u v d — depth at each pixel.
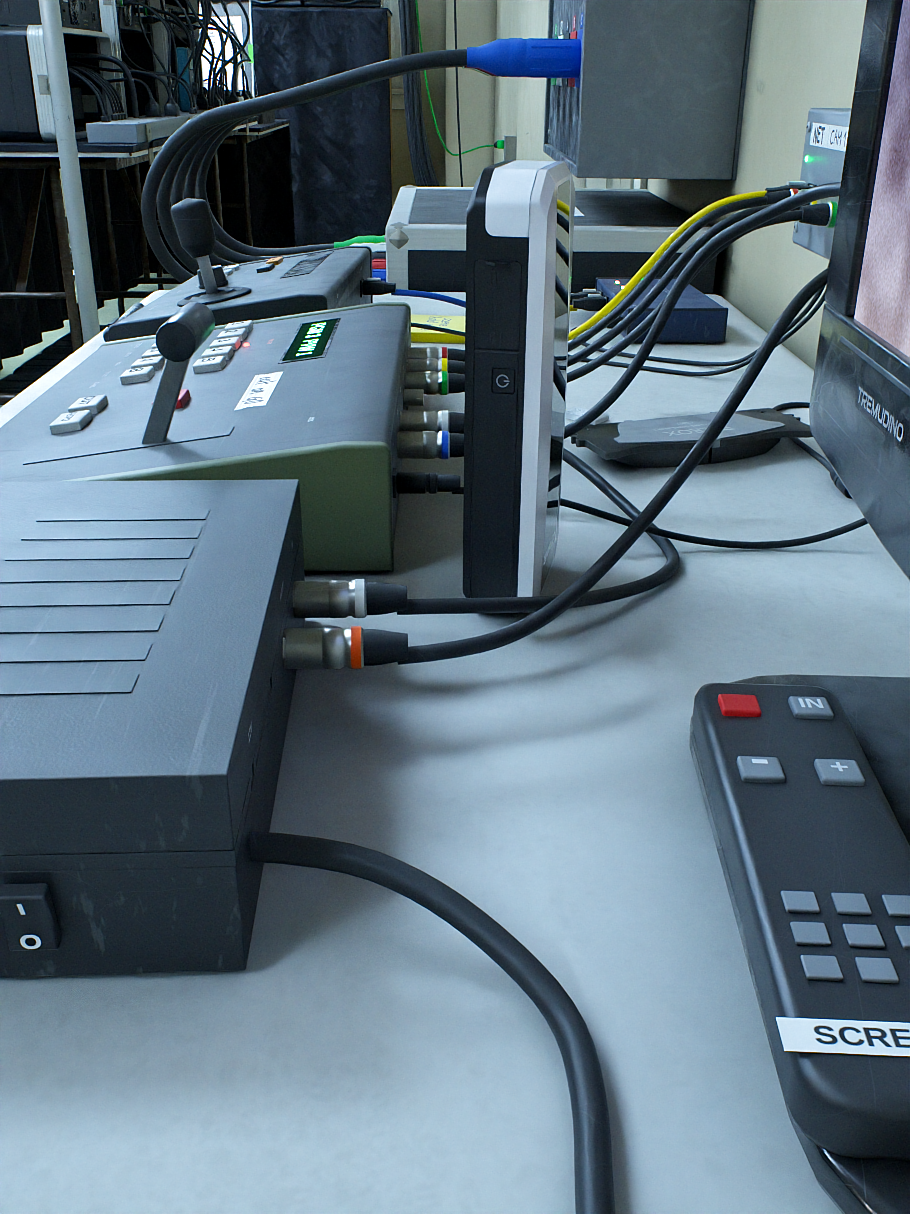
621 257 1.215
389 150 6.181
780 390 0.833
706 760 0.339
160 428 0.532
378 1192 0.232
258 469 0.491
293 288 0.891
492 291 0.414
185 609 0.339
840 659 0.448
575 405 0.788
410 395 0.667
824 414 0.450
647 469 0.662
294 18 5.884
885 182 0.395
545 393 0.433
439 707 0.411
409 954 0.296
